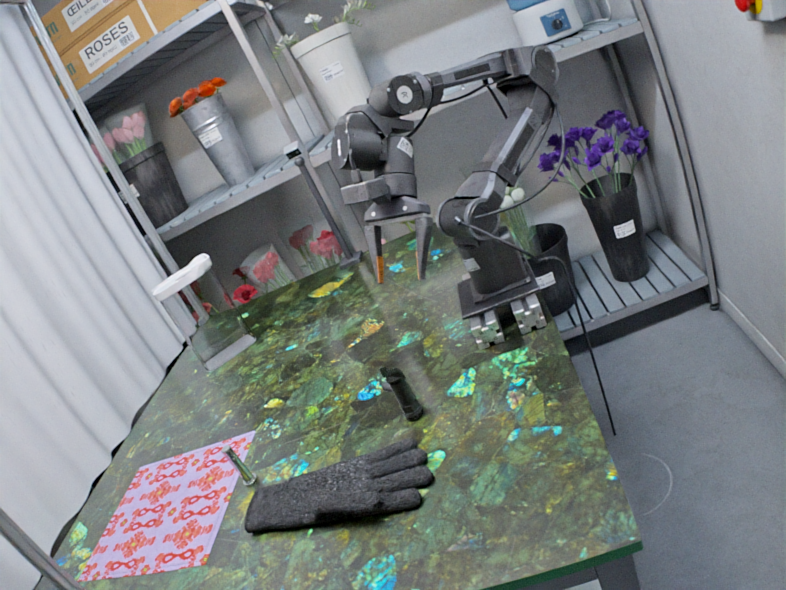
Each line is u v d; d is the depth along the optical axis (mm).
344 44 1538
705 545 1033
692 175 1494
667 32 1259
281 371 1058
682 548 1060
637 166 1944
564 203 2037
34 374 935
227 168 1739
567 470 539
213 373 1207
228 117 1707
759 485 1078
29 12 1188
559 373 681
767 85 893
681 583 987
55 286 1094
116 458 1043
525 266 832
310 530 631
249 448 859
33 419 910
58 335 1036
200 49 1832
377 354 946
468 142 1963
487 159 830
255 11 1631
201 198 1995
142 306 1372
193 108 1634
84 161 1317
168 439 1016
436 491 601
